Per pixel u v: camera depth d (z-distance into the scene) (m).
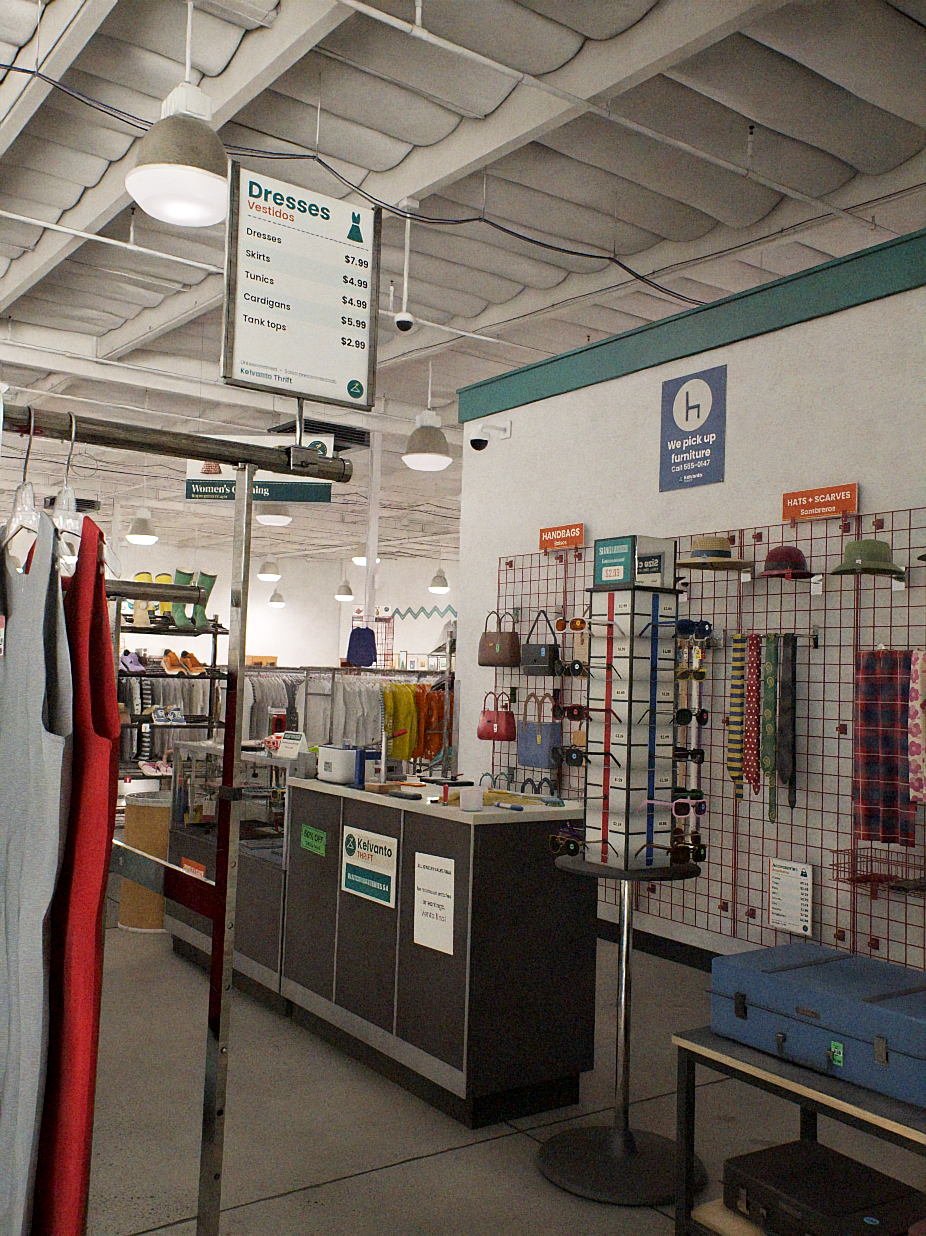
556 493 6.243
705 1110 3.472
